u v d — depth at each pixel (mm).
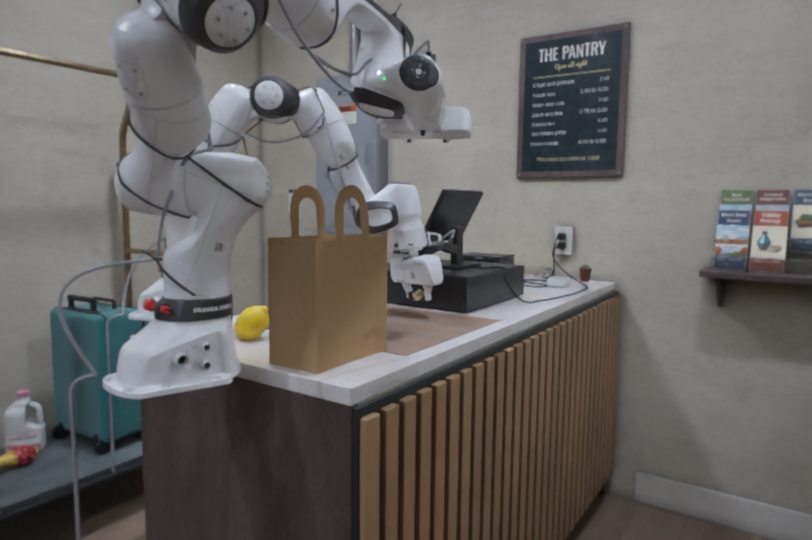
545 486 1727
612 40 2283
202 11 714
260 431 1101
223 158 968
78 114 2570
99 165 2663
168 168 914
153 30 760
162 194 948
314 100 1472
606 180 2359
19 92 2371
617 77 2284
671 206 2232
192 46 821
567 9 2388
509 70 2549
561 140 2429
